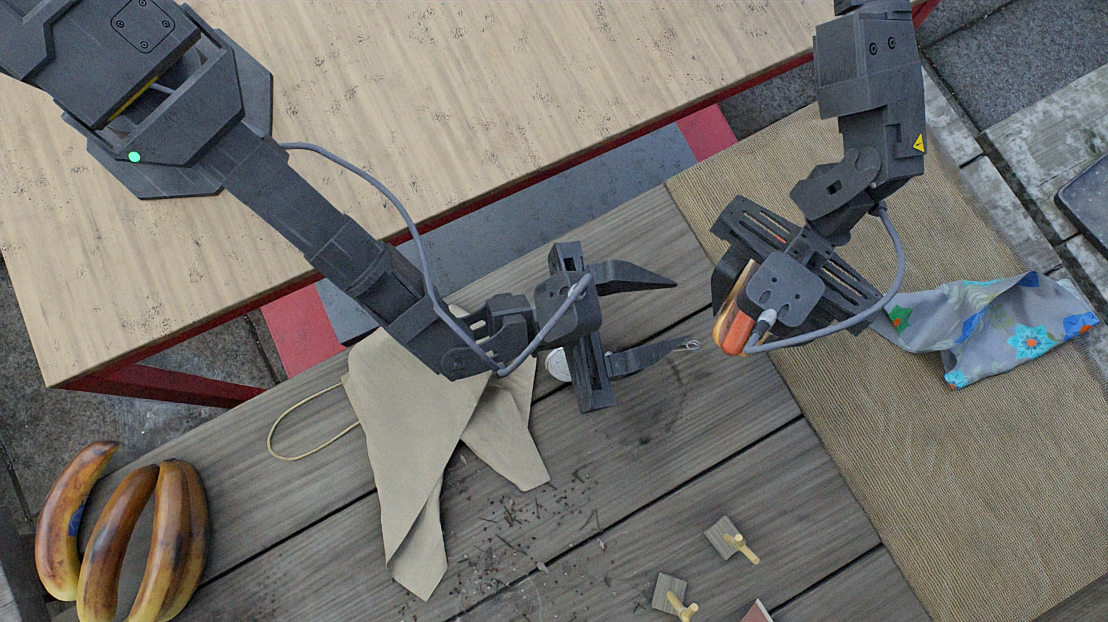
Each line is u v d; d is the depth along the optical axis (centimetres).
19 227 75.7
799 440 74.2
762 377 75.5
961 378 74.1
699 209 79.0
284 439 73.7
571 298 45.7
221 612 70.2
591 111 79.0
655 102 79.3
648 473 73.3
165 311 73.9
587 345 61.4
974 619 70.4
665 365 75.7
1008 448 73.9
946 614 70.5
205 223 75.9
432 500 71.0
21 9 39.5
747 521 72.5
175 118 43.0
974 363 74.4
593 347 58.9
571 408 74.7
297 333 146.7
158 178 76.0
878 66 45.2
